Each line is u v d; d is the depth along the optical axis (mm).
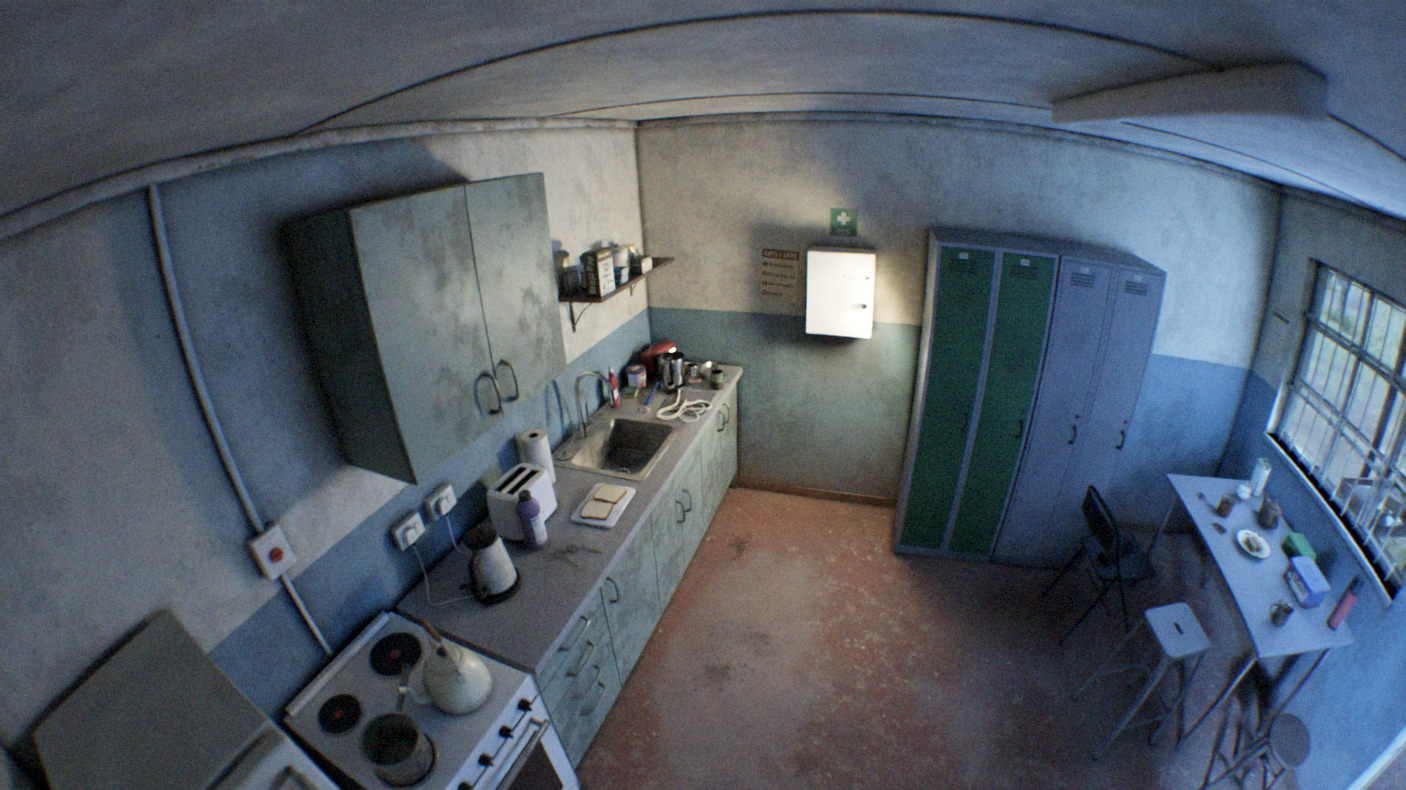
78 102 268
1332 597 993
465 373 1471
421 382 1312
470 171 1797
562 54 862
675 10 630
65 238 579
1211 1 241
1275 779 751
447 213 1320
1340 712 681
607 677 1981
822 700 2137
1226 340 2070
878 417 3160
